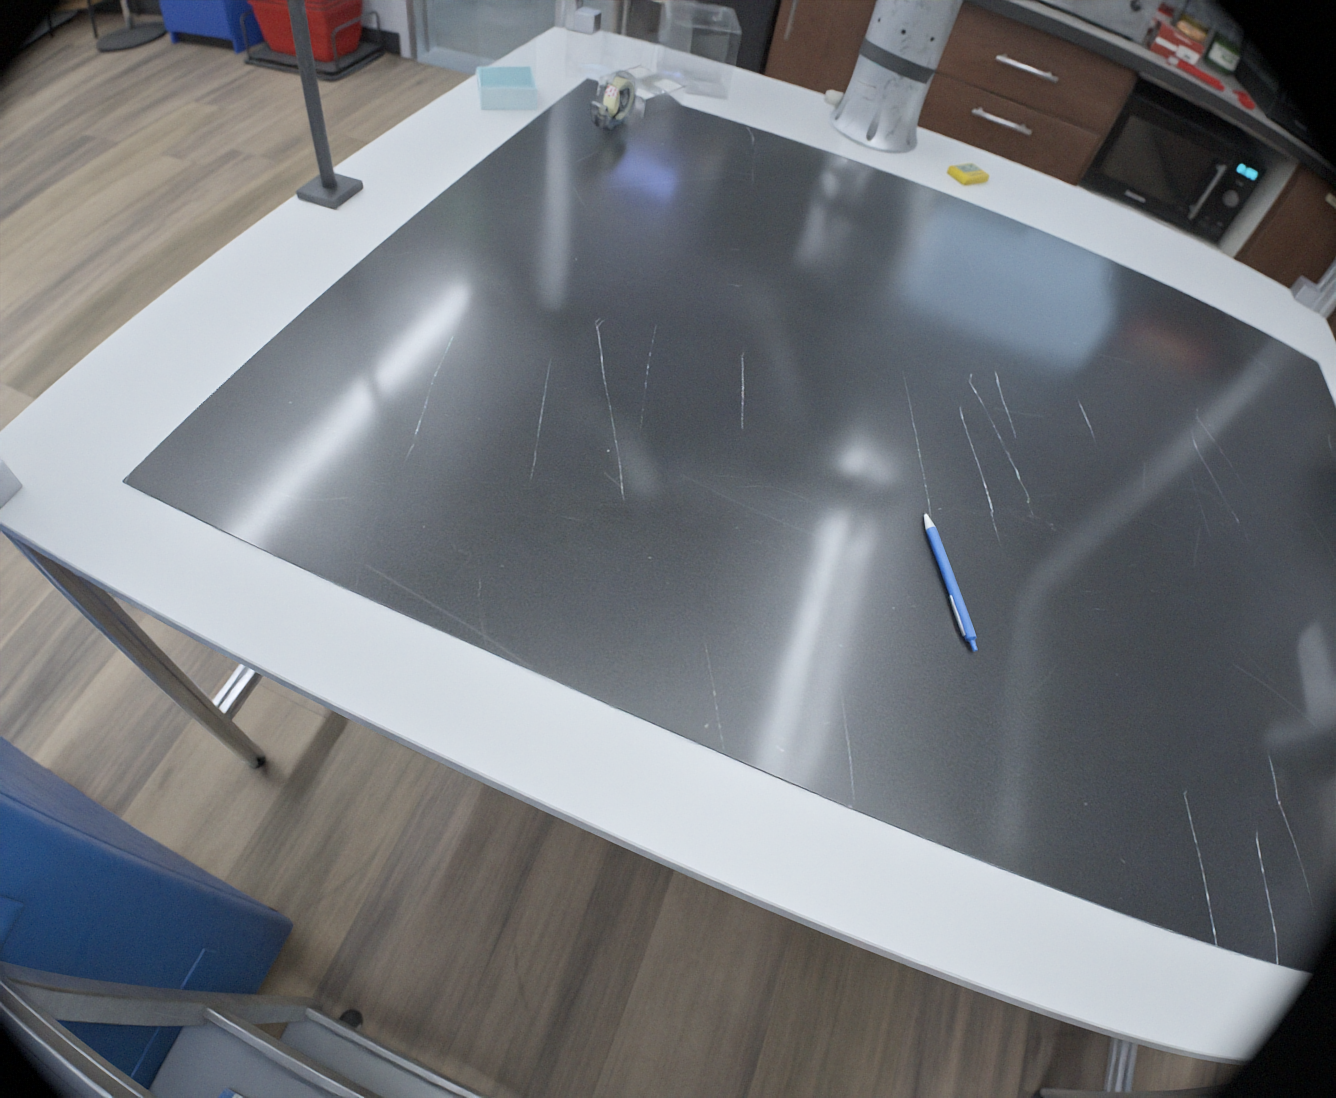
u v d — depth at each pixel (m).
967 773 0.502
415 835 1.160
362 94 2.634
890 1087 1.023
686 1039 1.038
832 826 0.472
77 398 0.597
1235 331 0.942
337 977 1.022
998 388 0.764
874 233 0.919
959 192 1.041
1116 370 0.823
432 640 0.512
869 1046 1.056
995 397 0.754
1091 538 0.653
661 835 0.455
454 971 1.052
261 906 0.934
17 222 1.974
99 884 0.513
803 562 0.592
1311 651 0.612
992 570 0.614
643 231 0.846
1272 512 0.720
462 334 0.699
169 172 2.192
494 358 0.685
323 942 1.047
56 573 0.642
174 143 2.305
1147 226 1.101
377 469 0.590
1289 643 0.614
